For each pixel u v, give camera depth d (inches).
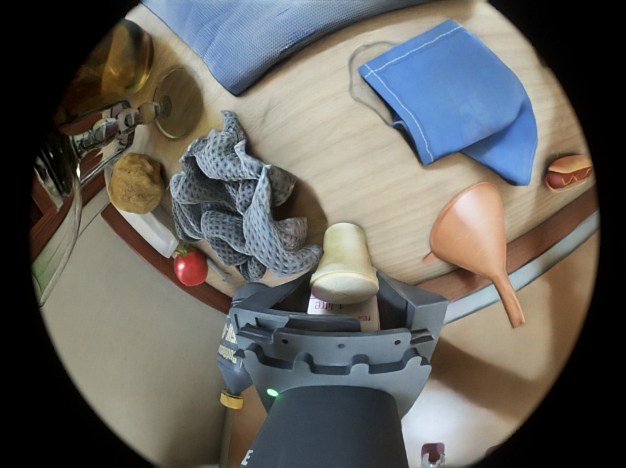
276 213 6.00
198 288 12.02
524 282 3.60
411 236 6.09
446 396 3.11
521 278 3.89
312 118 3.55
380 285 4.59
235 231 4.89
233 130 3.30
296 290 4.03
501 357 2.40
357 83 2.71
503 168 2.44
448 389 3.35
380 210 5.40
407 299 2.68
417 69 1.98
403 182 4.51
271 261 3.64
